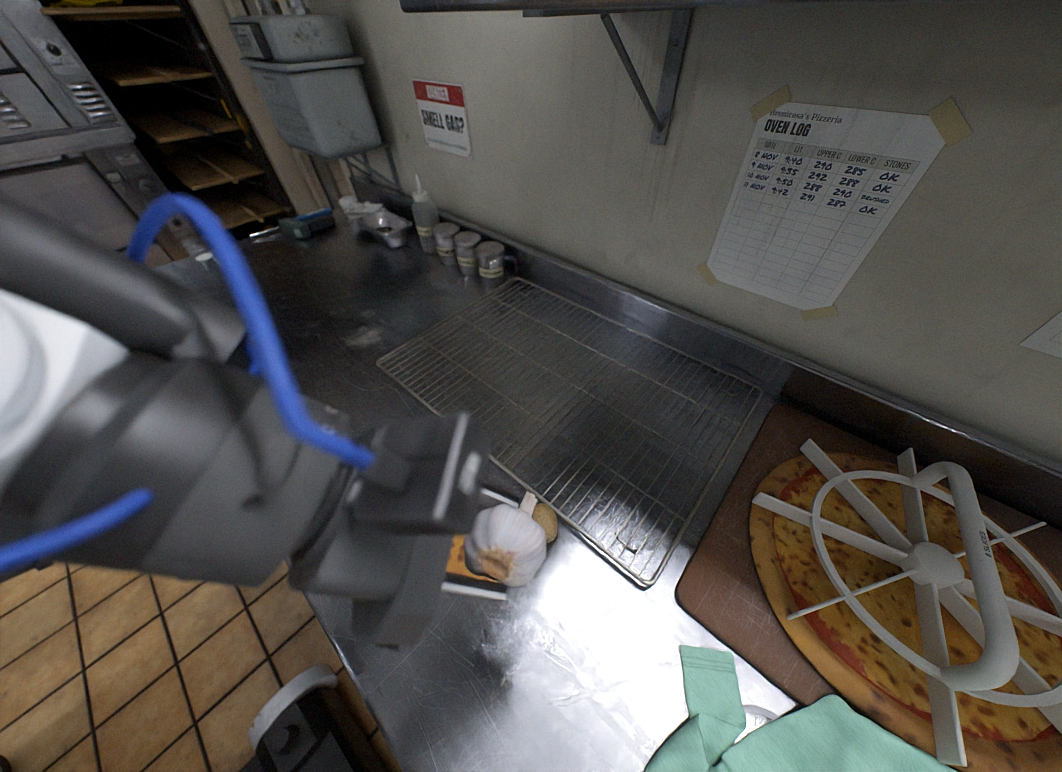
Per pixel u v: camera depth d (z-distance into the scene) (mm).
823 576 434
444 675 392
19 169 1530
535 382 694
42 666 1102
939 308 466
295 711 863
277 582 1253
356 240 1142
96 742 985
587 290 818
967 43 347
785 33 423
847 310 536
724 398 656
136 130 2535
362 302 898
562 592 445
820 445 568
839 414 589
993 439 481
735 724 356
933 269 450
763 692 377
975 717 346
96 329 140
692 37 481
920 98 384
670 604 434
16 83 1419
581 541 487
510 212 904
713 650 400
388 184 1232
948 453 515
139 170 1761
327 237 1162
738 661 395
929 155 401
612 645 407
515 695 380
